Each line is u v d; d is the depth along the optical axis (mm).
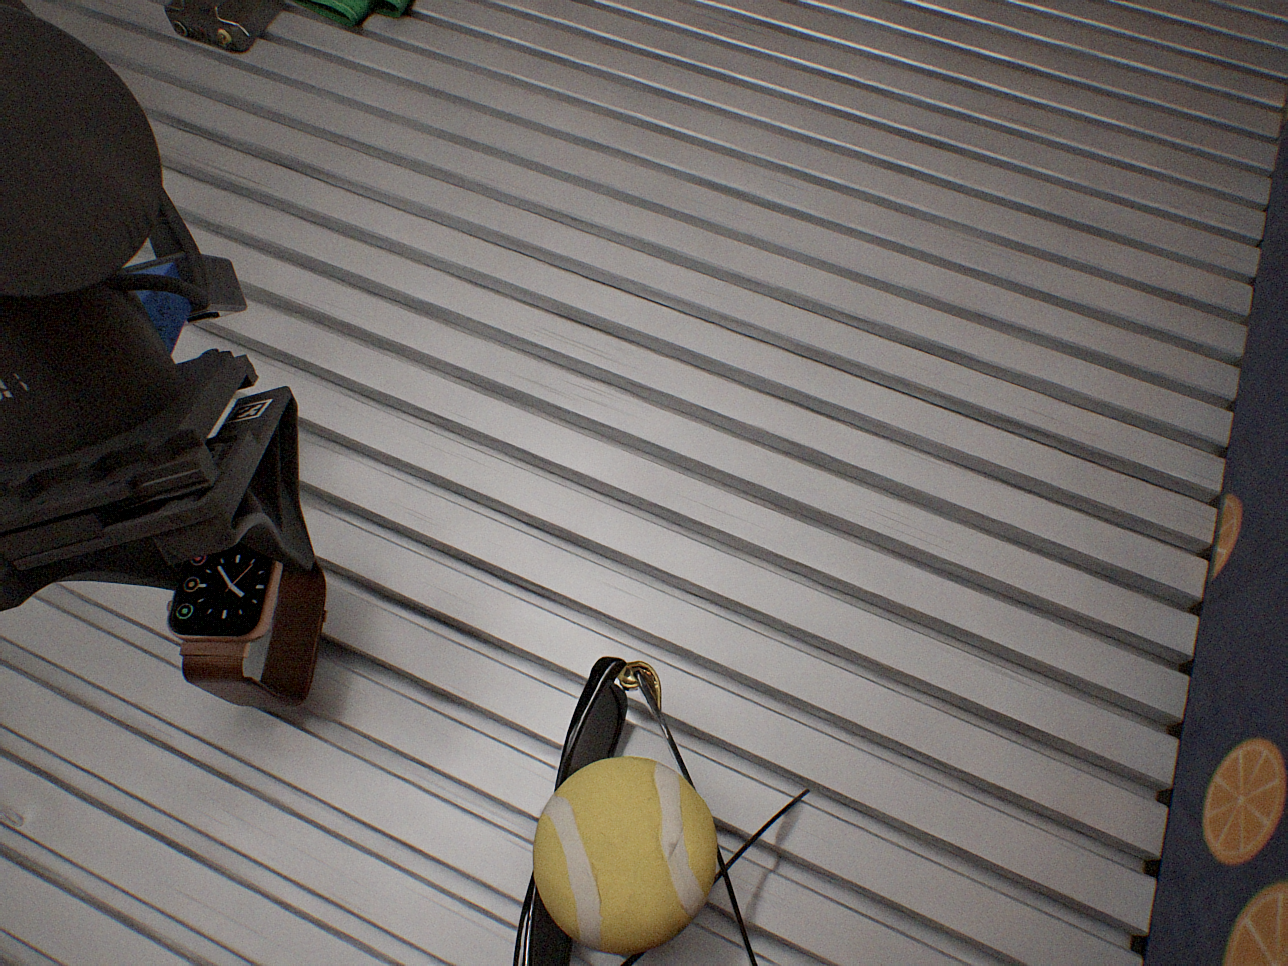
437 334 489
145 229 196
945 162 554
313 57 592
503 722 399
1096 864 370
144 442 249
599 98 577
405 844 371
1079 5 626
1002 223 532
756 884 365
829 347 489
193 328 504
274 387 472
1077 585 427
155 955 351
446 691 400
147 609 415
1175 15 622
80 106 182
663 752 389
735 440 461
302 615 411
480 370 479
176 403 272
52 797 377
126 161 190
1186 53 609
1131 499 448
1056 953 355
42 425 249
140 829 372
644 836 288
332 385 488
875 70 592
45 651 406
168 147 552
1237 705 362
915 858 370
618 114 576
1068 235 528
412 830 373
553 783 382
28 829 371
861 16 619
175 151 551
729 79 594
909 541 436
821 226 540
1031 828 376
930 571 442
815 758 388
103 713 395
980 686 404
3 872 364
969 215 534
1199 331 497
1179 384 484
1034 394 476
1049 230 530
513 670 404
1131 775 391
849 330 494
